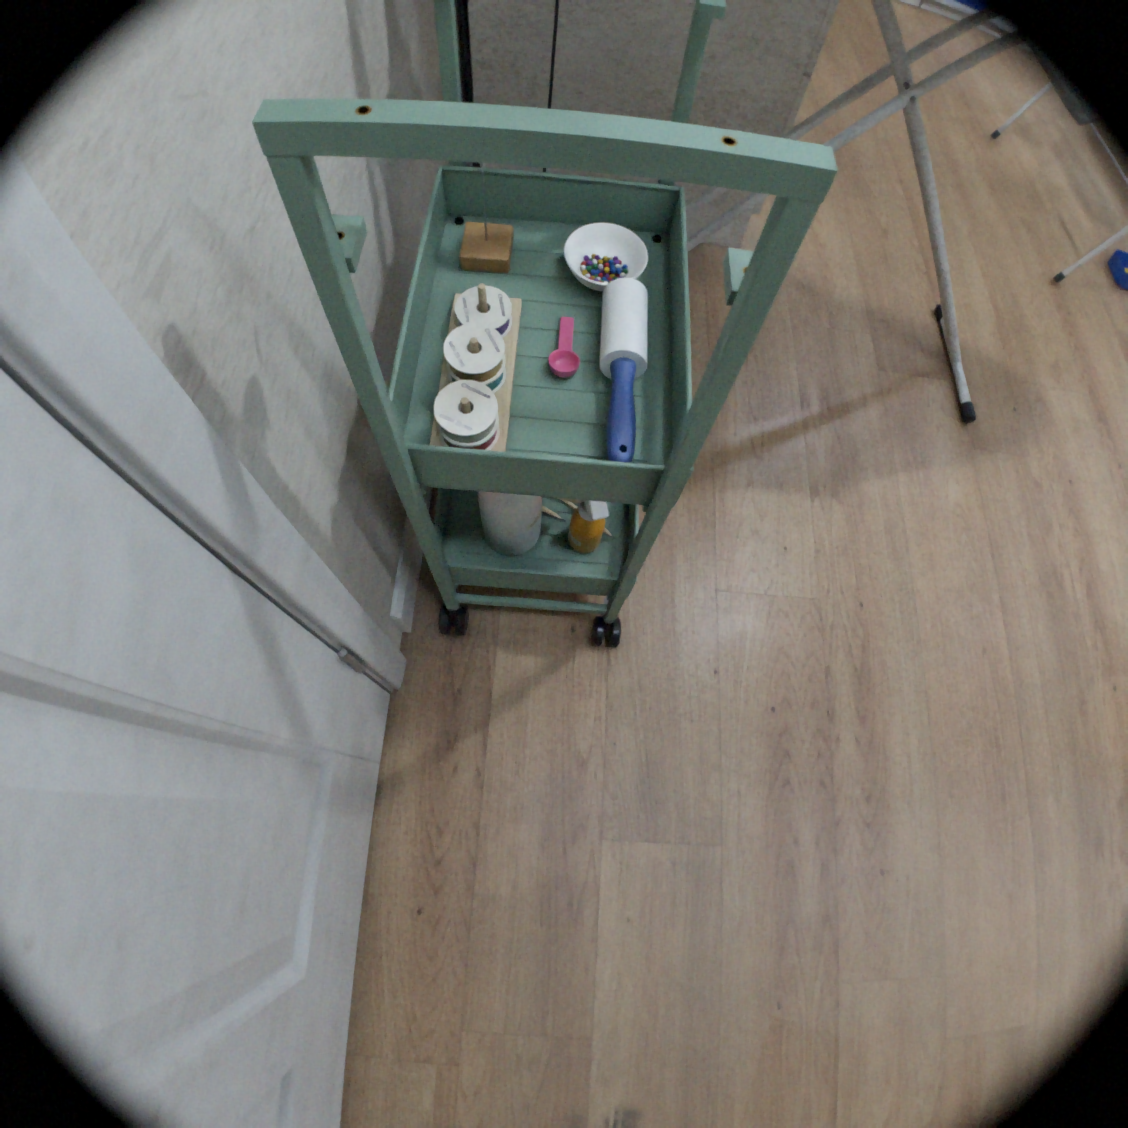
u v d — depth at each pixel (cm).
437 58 86.4
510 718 96.7
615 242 72.4
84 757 29.5
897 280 135.6
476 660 99.6
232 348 40.3
